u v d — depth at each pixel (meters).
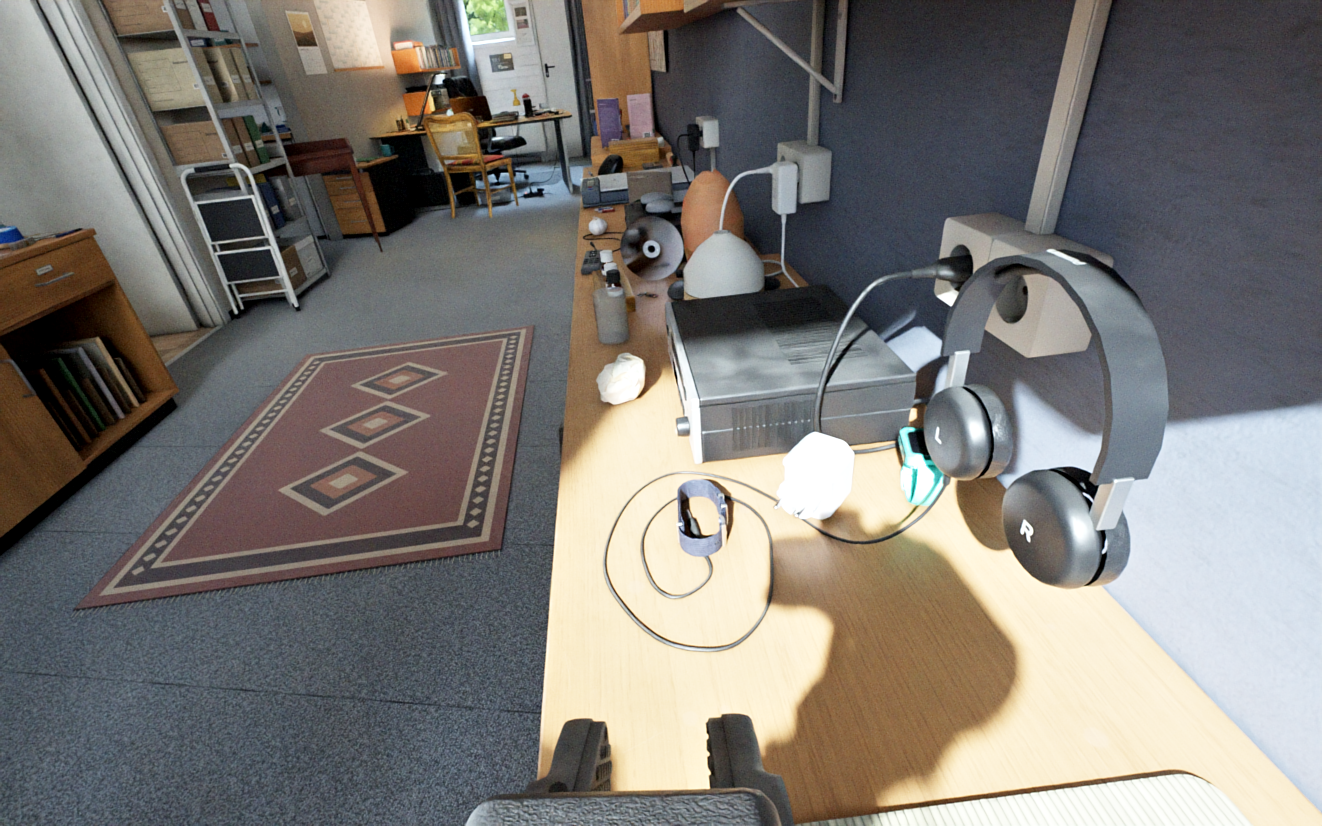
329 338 3.313
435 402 2.523
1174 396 0.372
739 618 0.454
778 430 0.598
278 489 2.080
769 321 0.716
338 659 1.442
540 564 1.651
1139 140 0.375
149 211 3.331
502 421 2.332
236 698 1.376
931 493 0.510
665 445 0.664
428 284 4.002
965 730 0.367
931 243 0.636
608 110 2.786
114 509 2.083
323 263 4.351
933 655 0.412
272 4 4.667
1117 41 0.382
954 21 0.550
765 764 0.361
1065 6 0.420
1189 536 0.374
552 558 1.666
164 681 1.437
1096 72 0.401
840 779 0.350
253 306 3.961
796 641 0.432
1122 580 0.431
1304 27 0.282
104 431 2.408
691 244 1.076
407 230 5.515
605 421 0.720
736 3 0.751
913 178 0.657
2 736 1.350
